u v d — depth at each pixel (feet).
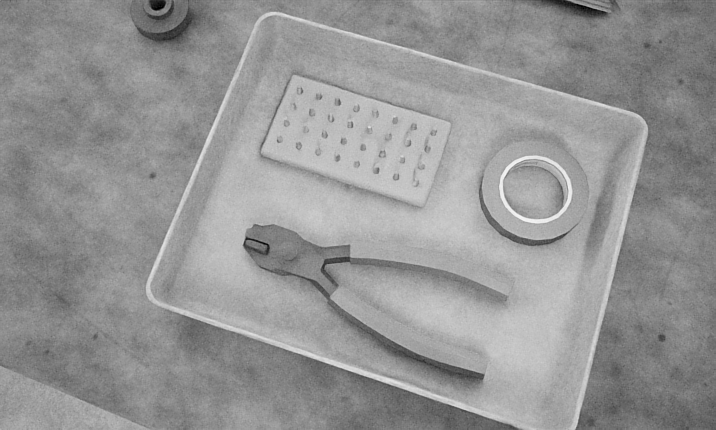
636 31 1.702
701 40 1.692
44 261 1.581
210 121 1.665
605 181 1.587
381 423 1.468
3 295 1.562
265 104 1.663
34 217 1.610
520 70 1.682
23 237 1.598
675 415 1.458
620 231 1.450
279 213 1.588
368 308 1.482
